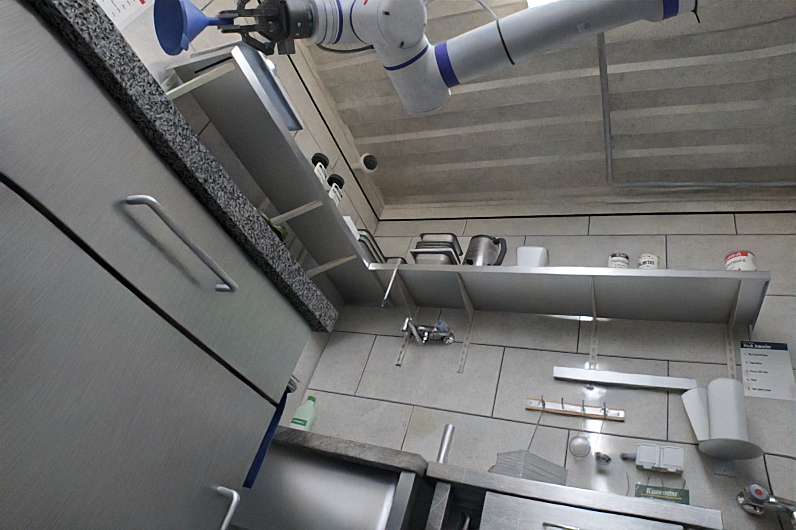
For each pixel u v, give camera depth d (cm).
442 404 189.8
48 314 43.3
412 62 92.8
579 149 215.7
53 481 43.9
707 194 210.8
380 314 229.4
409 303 216.6
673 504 101.5
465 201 259.0
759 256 184.0
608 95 184.5
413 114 101.9
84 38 44.1
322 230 197.8
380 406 198.2
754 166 193.2
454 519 154.5
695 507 99.7
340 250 205.9
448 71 94.0
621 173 219.5
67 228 45.2
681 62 170.9
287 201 188.7
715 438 134.7
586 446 157.0
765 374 156.3
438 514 119.5
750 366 159.6
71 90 44.9
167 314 55.8
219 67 138.7
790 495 135.2
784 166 191.4
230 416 64.5
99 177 47.9
